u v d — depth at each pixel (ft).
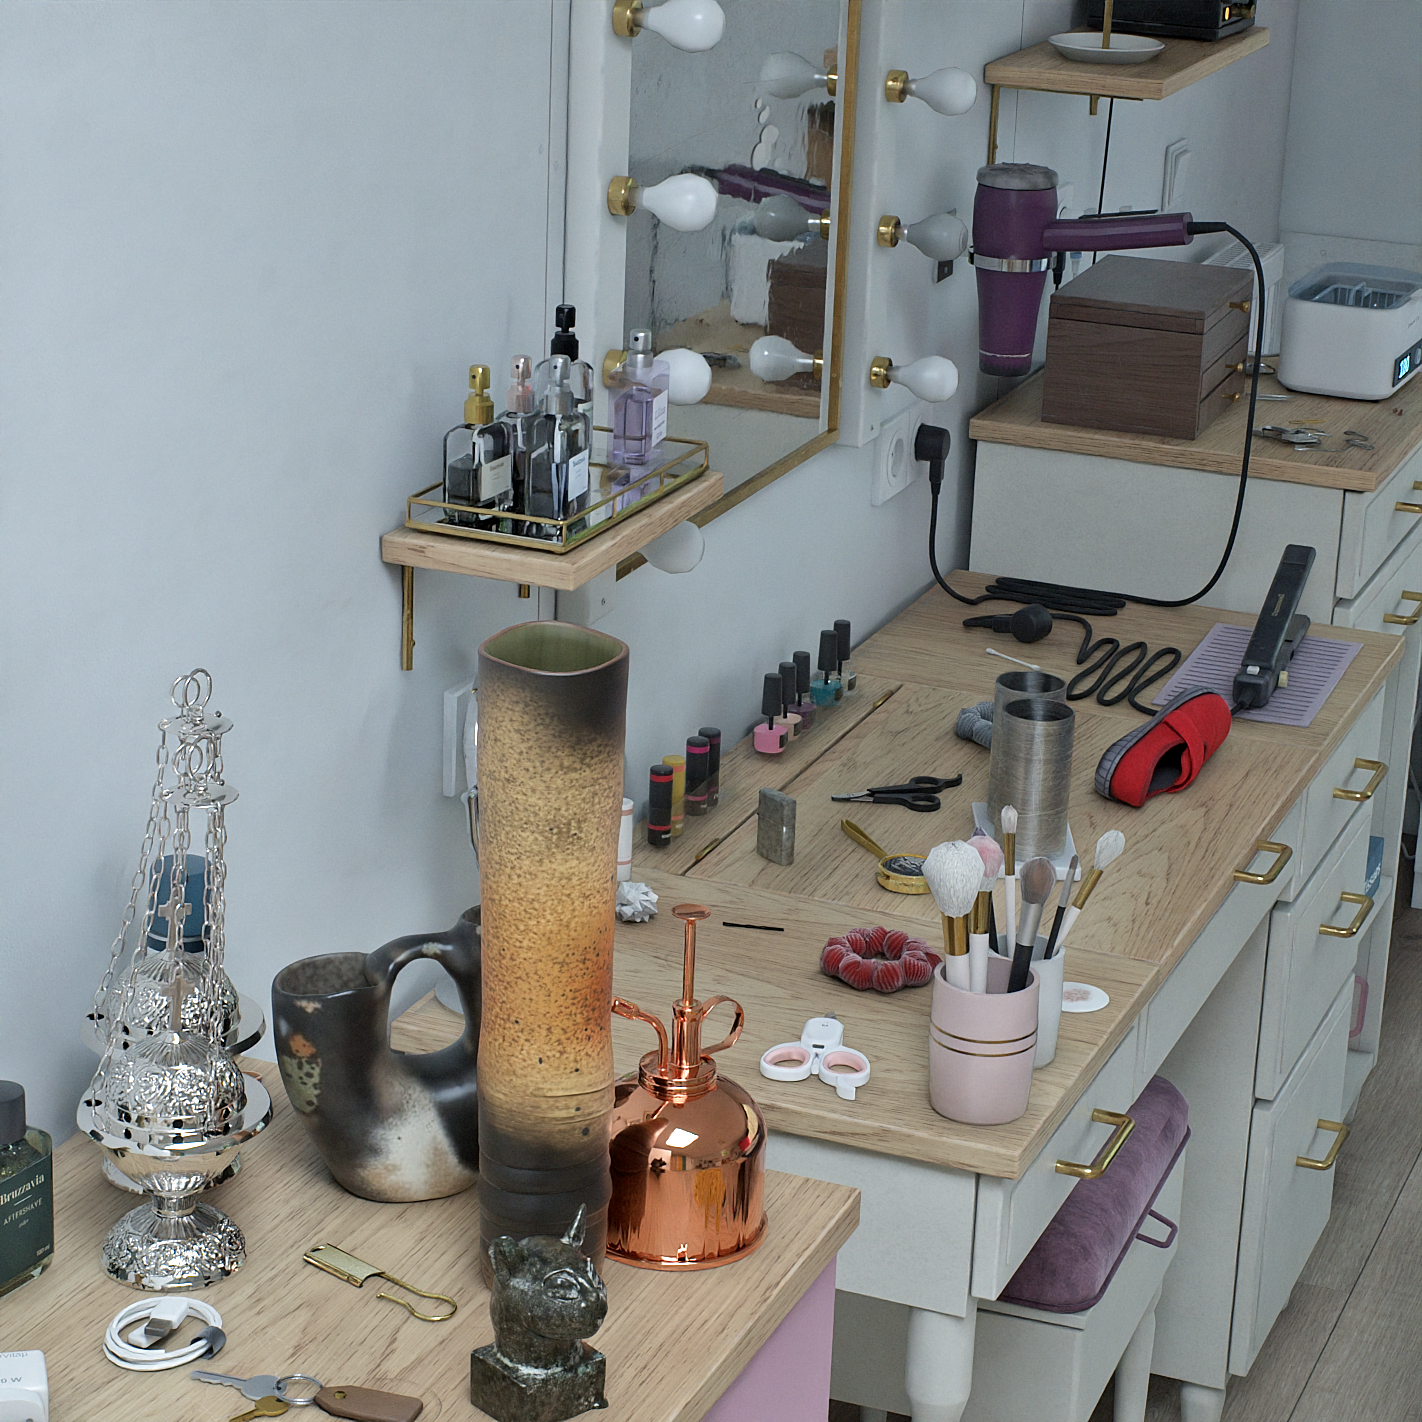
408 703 8.326
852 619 11.378
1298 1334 12.246
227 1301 6.419
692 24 8.477
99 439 6.826
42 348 6.584
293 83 7.330
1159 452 11.882
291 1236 6.667
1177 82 11.715
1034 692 9.748
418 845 8.505
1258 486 11.812
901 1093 8.141
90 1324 6.322
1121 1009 8.649
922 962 8.713
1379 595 12.237
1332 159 16.227
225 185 7.131
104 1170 6.869
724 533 10.146
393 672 8.223
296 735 7.807
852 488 11.170
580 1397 6.074
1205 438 11.969
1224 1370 11.285
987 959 8.050
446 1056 6.871
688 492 8.481
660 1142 6.538
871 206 10.634
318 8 7.381
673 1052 6.643
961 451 12.221
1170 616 11.781
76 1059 7.119
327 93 7.476
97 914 7.106
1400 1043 14.637
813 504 10.840
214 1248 6.491
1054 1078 8.251
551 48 8.504
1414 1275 12.694
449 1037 8.358
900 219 11.198
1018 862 9.456
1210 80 14.736
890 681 11.013
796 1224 6.791
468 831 8.159
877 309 10.814
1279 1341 12.193
